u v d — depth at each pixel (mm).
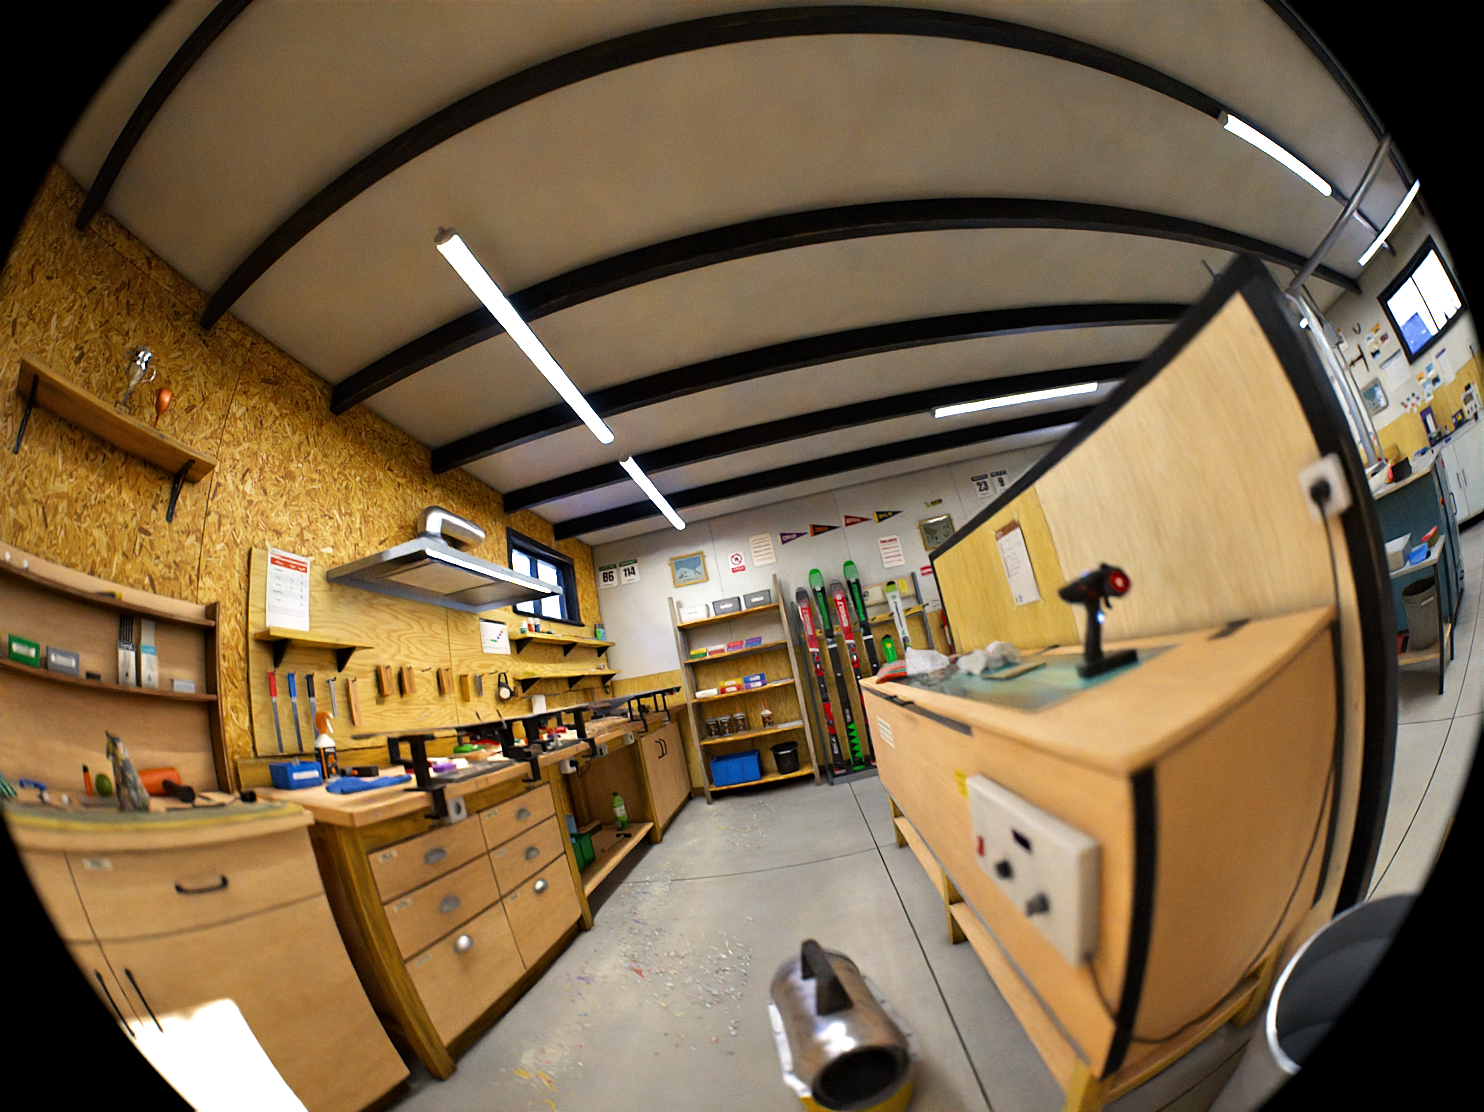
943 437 3657
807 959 805
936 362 2610
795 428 2980
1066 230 1536
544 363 1742
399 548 1435
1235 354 447
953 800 966
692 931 1569
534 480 3091
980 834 700
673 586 4519
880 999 718
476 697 2307
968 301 2062
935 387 2912
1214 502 590
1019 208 1367
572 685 3457
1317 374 280
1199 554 653
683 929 1595
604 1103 570
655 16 685
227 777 709
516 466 2846
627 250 1505
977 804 712
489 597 2459
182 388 796
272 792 826
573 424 2316
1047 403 3387
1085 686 673
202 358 874
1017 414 3528
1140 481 813
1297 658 298
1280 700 294
